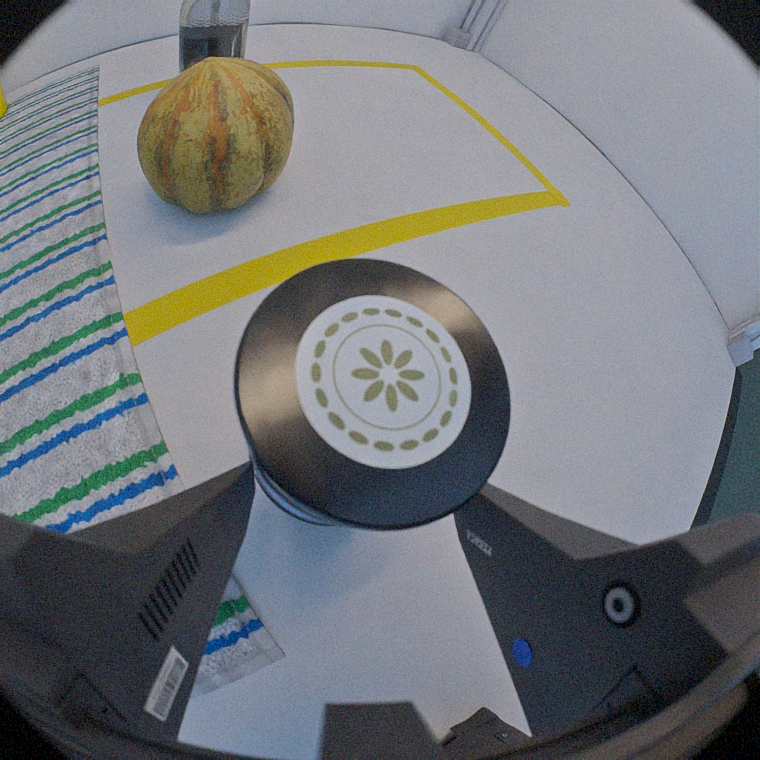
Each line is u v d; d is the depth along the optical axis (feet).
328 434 0.223
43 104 0.573
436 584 0.486
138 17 0.726
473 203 0.848
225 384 0.505
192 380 0.491
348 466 0.219
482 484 0.242
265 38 1.018
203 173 0.468
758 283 1.085
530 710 0.165
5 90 0.540
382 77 1.056
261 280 0.584
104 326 0.459
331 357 0.242
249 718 0.330
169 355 0.492
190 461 0.450
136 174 0.590
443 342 0.274
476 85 1.318
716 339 1.179
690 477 0.767
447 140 0.957
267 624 0.399
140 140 0.428
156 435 0.436
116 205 0.551
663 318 1.001
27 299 0.421
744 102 0.687
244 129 0.451
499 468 0.588
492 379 0.277
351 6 1.193
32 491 0.338
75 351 0.429
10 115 0.521
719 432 0.917
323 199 0.698
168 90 0.390
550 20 1.222
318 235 0.657
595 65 1.237
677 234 1.407
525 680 0.180
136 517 0.180
